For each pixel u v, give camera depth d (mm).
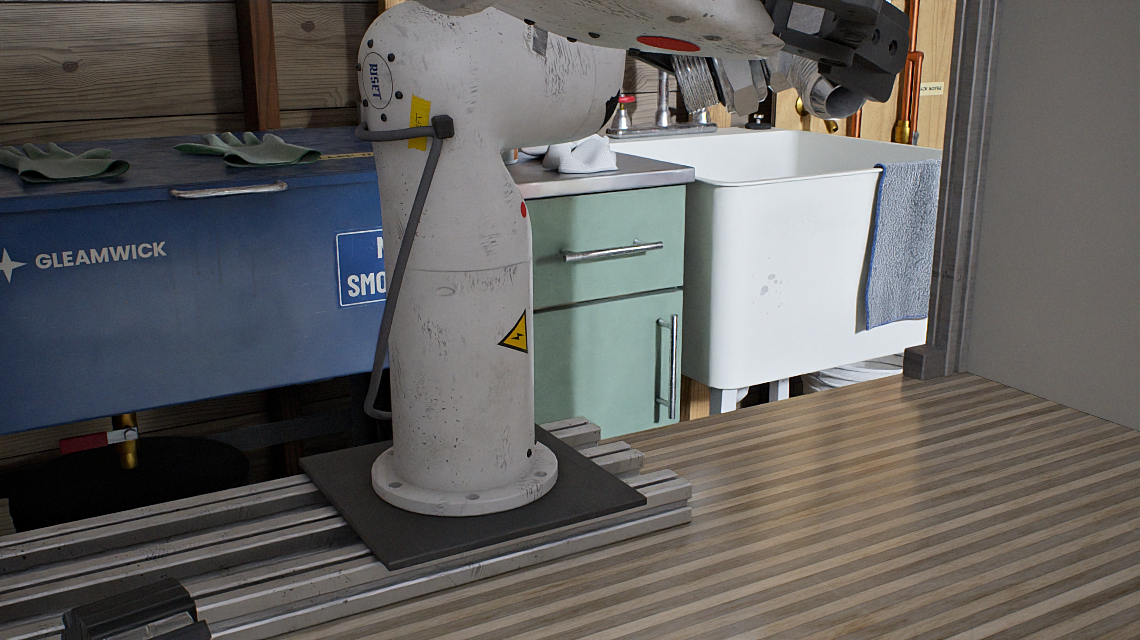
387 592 661
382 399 2087
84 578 636
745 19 332
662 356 1752
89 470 1539
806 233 1761
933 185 1849
